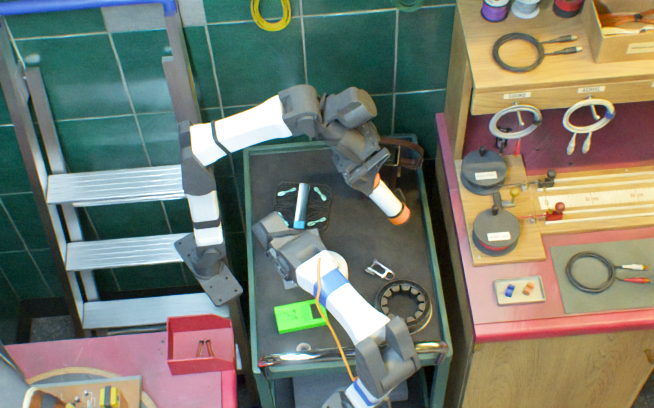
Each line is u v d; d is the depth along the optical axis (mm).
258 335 2091
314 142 2356
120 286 2896
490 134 2287
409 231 2224
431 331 2081
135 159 2389
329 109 1776
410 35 2103
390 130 2374
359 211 2259
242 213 2627
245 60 2127
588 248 2103
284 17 2002
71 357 2055
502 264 2089
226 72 2154
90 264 2366
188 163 1783
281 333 2090
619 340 2142
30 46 2040
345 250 2201
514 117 2313
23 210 2532
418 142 2422
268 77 2179
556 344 2133
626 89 1920
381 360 1579
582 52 1921
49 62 2084
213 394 1999
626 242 2108
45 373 2001
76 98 2186
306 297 2137
